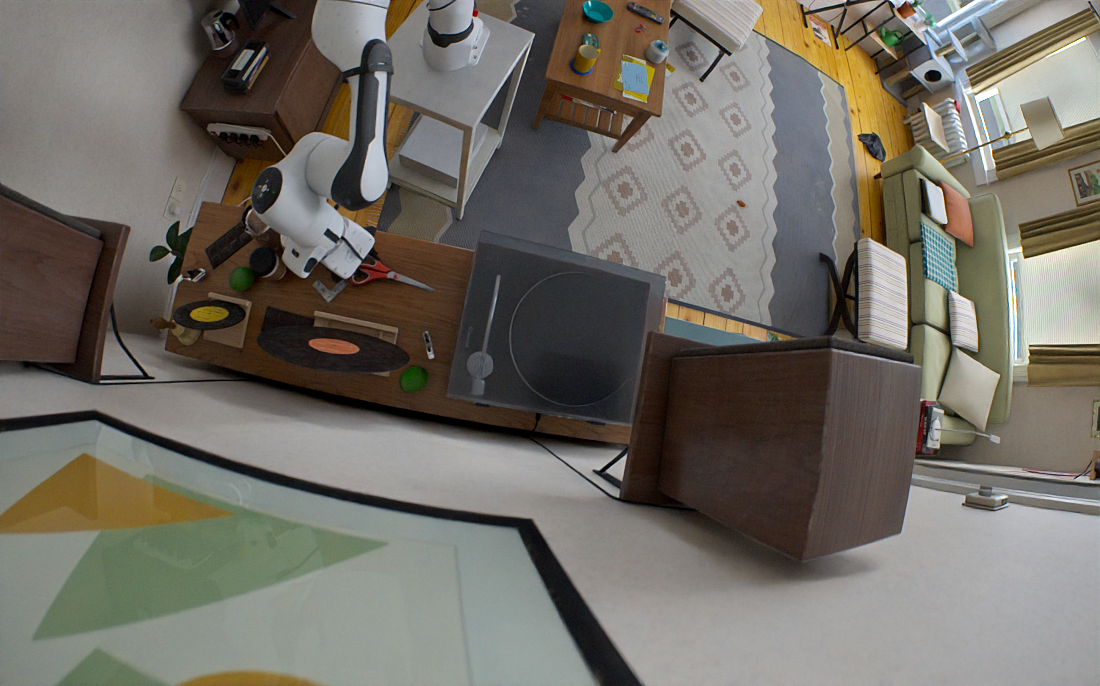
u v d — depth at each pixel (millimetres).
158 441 262
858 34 2704
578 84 1496
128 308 1020
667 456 529
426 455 604
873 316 1895
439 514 326
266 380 977
